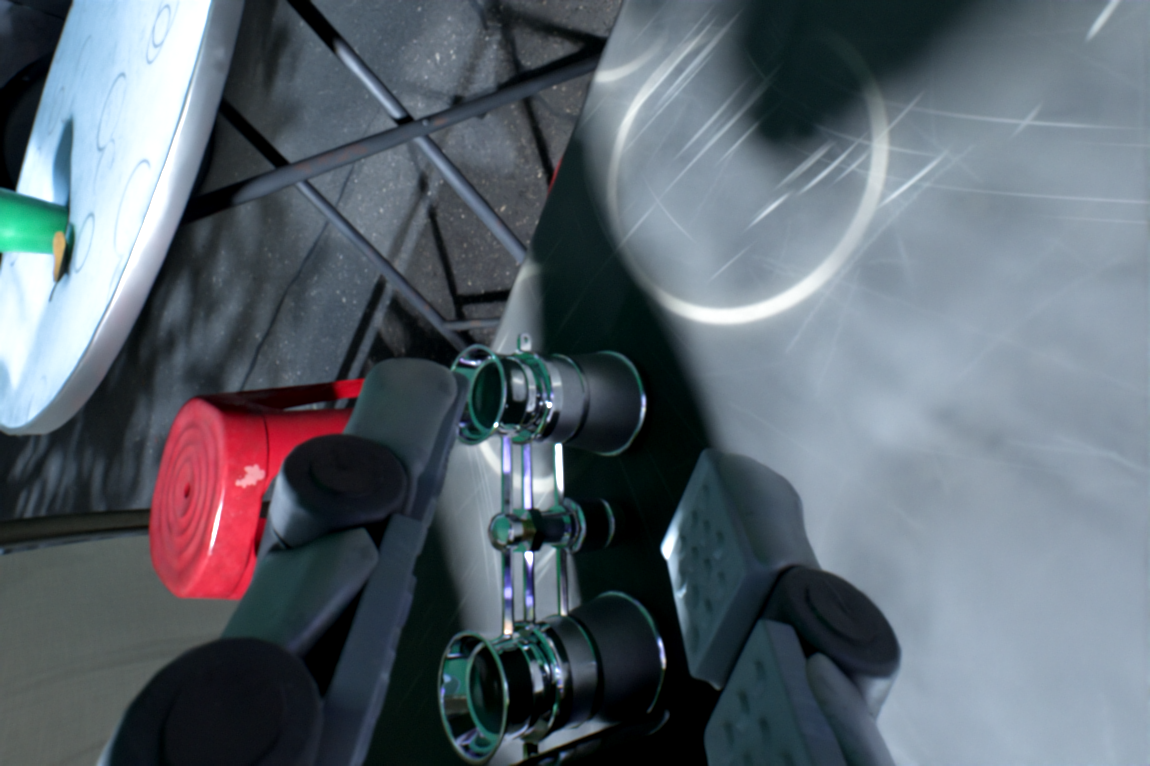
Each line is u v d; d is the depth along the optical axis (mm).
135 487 2602
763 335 188
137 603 1390
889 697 150
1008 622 140
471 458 257
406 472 81
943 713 144
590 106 254
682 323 206
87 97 924
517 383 181
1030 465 142
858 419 166
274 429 1144
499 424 176
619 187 235
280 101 2460
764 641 75
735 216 201
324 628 62
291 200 2214
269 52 2639
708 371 197
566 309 240
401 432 85
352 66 953
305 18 925
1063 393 140
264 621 63
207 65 614
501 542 176
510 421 180
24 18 2350
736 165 205
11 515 3709
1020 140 155
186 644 1341
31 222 805
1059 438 139
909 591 151
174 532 1153
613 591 199
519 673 160
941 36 172
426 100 1787
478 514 248
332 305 1887
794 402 178
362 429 85
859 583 158
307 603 63
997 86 161
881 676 74
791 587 81
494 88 1592
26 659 1235
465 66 1695
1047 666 136
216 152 2803
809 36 198
